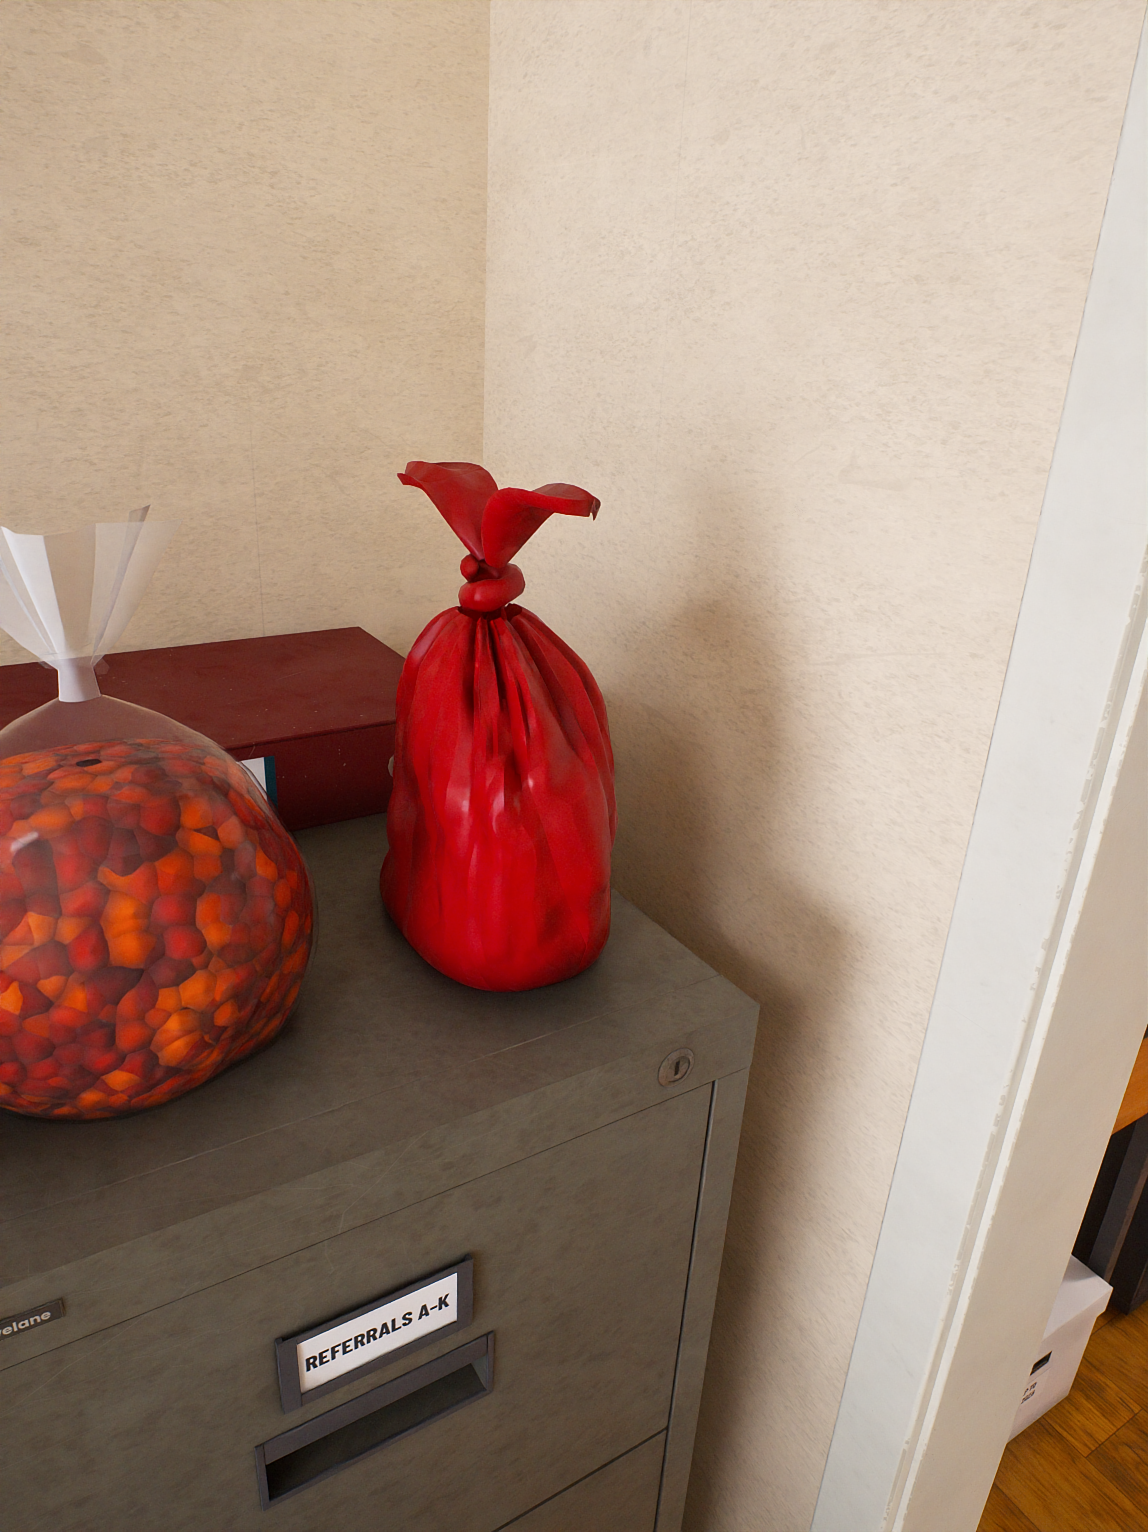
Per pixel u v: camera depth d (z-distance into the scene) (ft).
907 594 2.023
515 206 2.999
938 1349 2.243
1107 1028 2.053
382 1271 1.632
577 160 2.704
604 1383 2.095
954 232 1.798
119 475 2.866
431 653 1.817
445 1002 1.866
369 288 3.041
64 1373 1.378
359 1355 1.665
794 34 2.022
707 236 2.333
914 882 2.131
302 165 2.828
